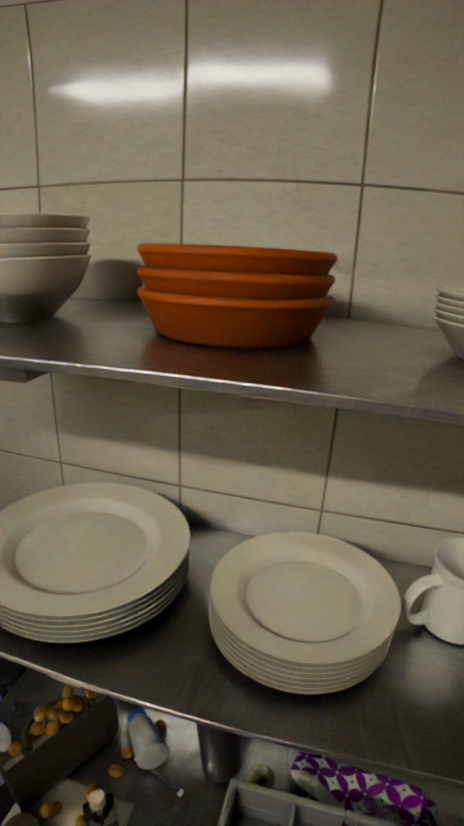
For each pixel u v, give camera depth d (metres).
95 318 0.427
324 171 0.449
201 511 0.658
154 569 0.487
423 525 0.575
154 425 0.624
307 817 0.627
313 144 0.441
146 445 0.640
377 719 0.382
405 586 0.556
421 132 0.410
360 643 0.396
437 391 0.253
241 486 0.624
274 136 0.448
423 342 0.396
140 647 0.452
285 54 0.413
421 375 0.284
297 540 0.543
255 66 0.424
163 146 0.480
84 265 0.409
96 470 0.682
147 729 0.762
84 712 0.705
